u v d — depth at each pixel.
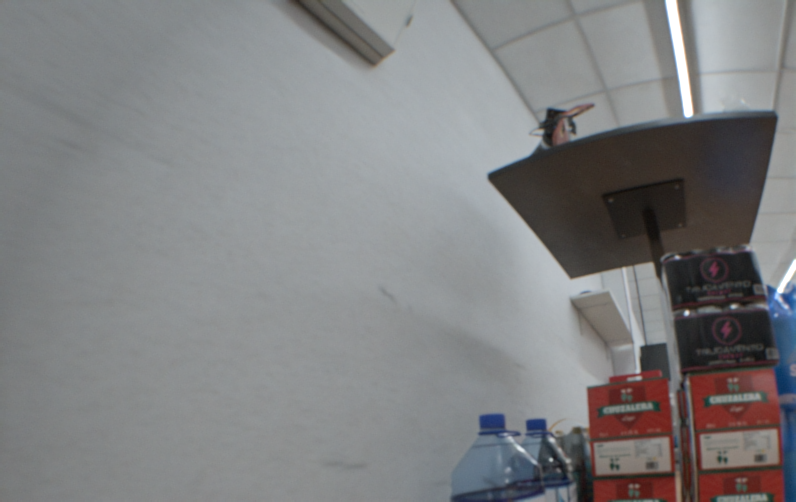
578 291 1.976
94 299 0.116
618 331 2.359
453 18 0.621
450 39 0.639
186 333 0.243
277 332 0.375
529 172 0.591
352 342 0.510
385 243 0.565
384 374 0.583
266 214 0.316
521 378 1.137
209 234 0.239
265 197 0.304
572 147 0.515
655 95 1.265
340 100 0.362
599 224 0.810
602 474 0.667
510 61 1.029
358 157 0.456
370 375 0.551
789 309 0.619
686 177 0.586
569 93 1.308
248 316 0.327
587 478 0.948
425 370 0.692
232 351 0.311
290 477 0.400
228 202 0.249
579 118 1.536
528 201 0.697
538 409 1.256
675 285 0.585
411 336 0.651
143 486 0.197
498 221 1.028
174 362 0.233
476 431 0.867
